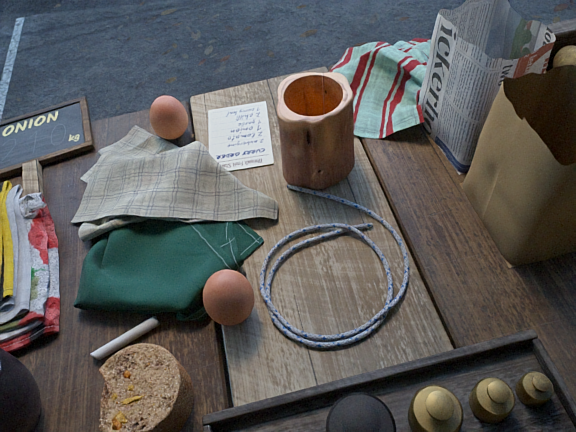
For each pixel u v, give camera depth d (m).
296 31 2.125
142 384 0.362
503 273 0.428
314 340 0.409
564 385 0.344
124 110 1.915
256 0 2.319
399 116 0.536
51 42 2.280
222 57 2.064
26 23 2.413
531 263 0.431
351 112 0.460
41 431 0.386
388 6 2.170
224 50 2.094
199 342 0.419
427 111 0.525
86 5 2.461
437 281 0.430
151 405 0.351
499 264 0.434
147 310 0.434
